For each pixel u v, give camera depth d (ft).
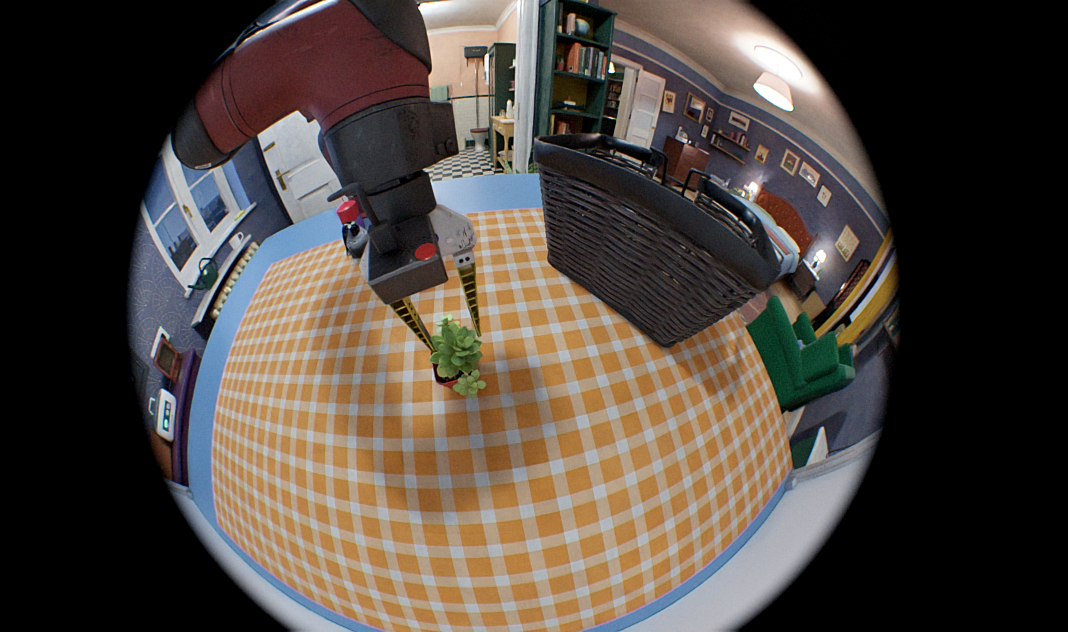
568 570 0.501
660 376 1.062
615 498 0.708
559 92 3.742
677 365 1.096
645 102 7.237
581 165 0.802
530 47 2.649
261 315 1.218
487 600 0.394
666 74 5.704
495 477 0.790
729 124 6.661
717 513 0.518
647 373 1.076
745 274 0.511
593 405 0.986
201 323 1.193
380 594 0.308
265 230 3.205
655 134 9.245
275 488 0.494
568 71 2.994
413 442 0.856
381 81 0.213
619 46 4.788
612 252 1.032
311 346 1.100
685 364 1.097
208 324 1.395
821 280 3.782
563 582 0.459
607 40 2.102
